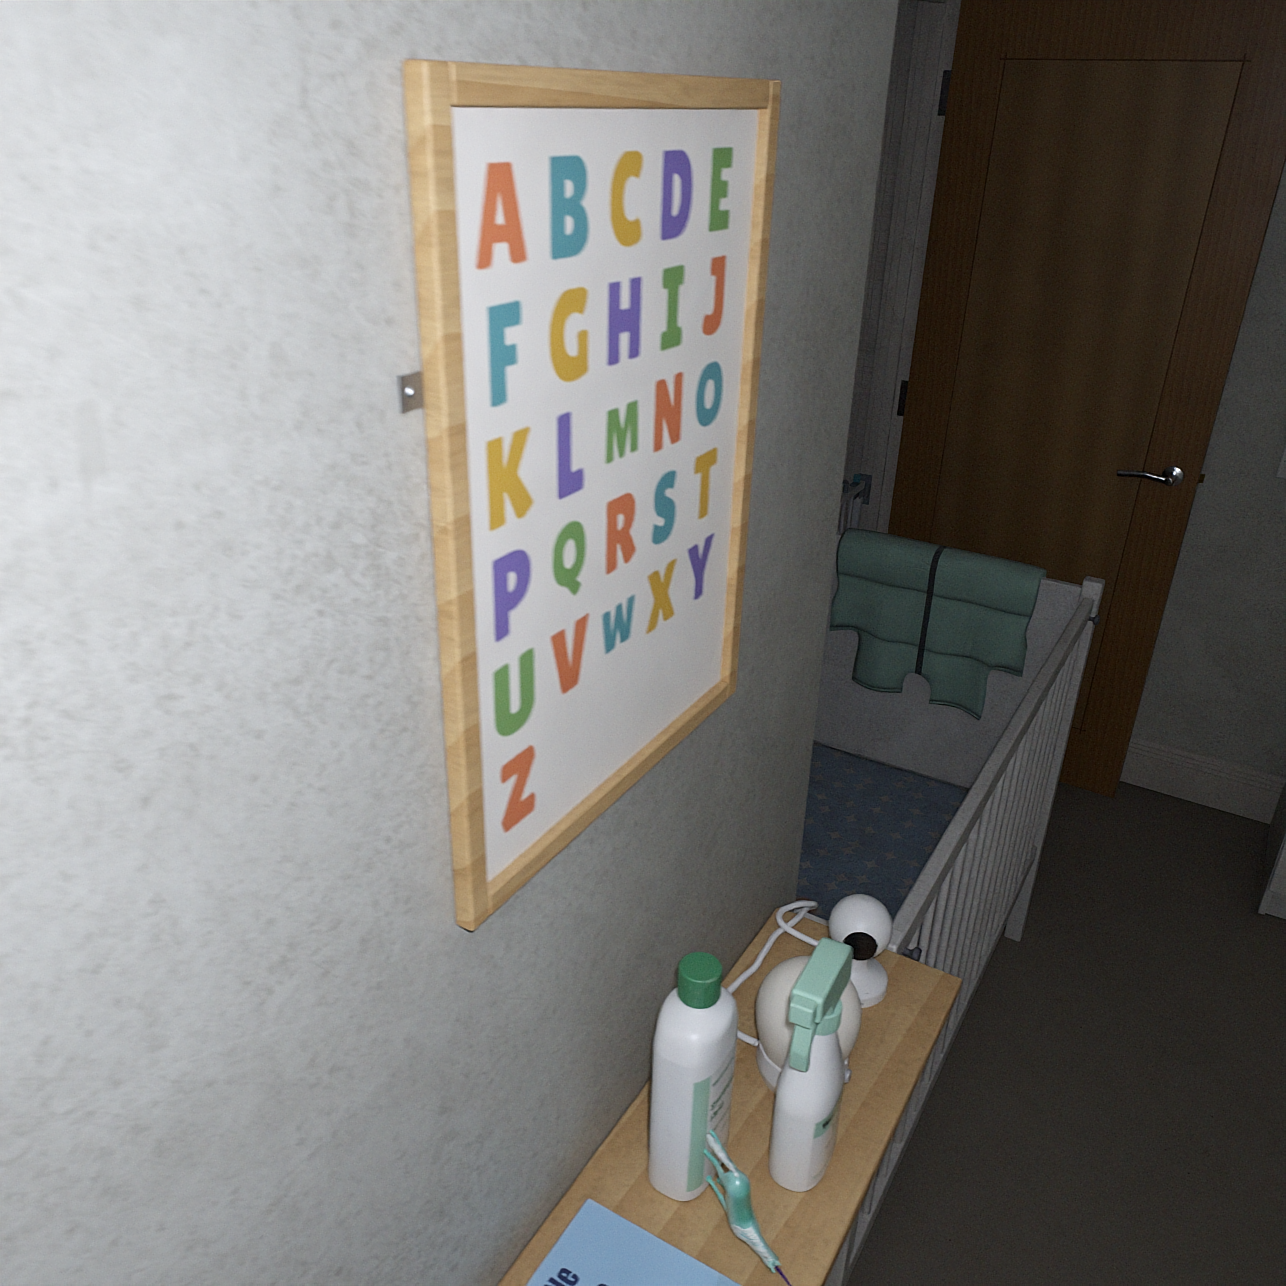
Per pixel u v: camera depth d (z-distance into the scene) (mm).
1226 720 3035
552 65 511
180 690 415
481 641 566
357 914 544
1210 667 3004
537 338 542
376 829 540
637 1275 781
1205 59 2407
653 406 659
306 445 439
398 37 428
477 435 521
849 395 969
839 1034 903
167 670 408
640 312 620
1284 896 2685
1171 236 2559
